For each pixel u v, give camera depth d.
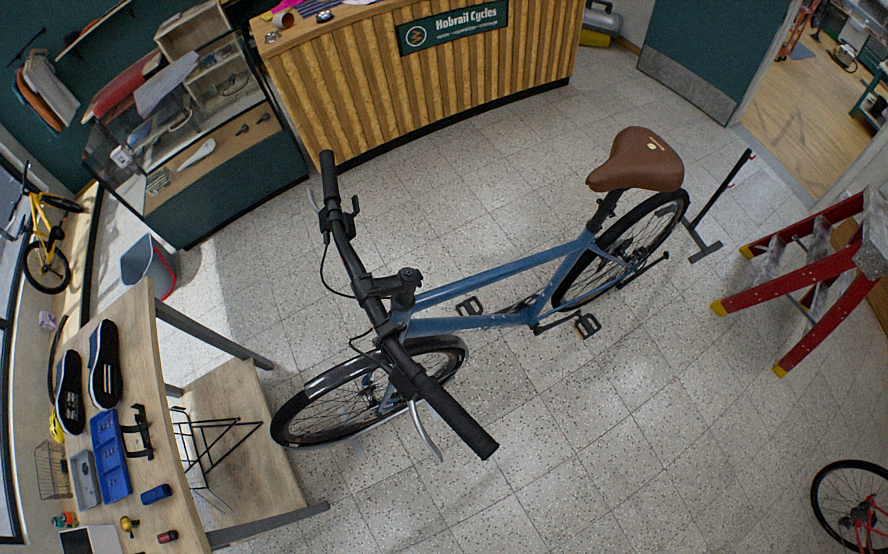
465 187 1.916
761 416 1.258
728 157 1.927
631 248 1.686
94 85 1.792
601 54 2.478
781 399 1.270
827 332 0.967
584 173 1.907
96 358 0.644
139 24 1.689
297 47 1.248
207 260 1.877
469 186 1.917
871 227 0.661
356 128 1.811
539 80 2.097
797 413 1.222
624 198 1.818
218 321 1.699
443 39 1.555
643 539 1.128
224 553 1.196
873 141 0.988
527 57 1.886
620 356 1.470
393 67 1.595
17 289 1.455
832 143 2.015
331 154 0.679
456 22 1.494
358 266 0.597
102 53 1.642
